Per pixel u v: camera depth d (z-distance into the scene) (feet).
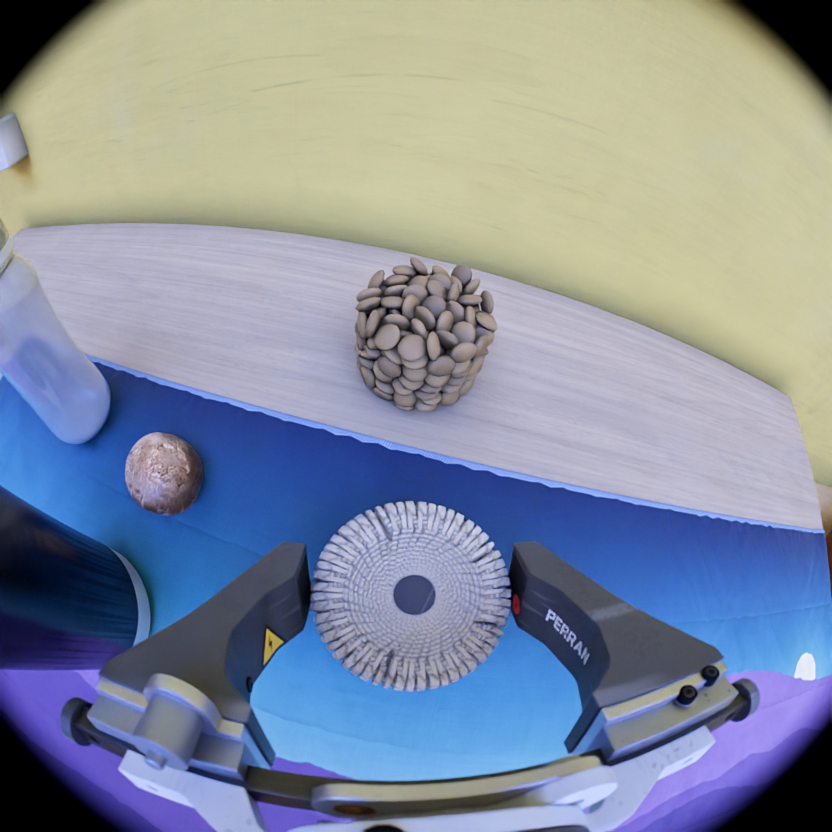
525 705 0.507
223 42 0.579
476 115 0.738
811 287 0.733
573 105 0.649
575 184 0.828
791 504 0.790
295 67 0.666
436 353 0.620
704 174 0.658
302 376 0.808
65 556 0.310
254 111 0.780
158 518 0.589
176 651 0.225
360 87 0.713
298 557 0.396
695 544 0.696
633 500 0.743
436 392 0.720
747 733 0.416
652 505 0.741
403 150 0.858
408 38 0.585
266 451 0.703
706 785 0.357
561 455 0.786
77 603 0.297
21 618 0.193
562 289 1.124
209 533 0.600
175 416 0.710
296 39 0.594
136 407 0.704
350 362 0.843
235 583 0.334
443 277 0.715
